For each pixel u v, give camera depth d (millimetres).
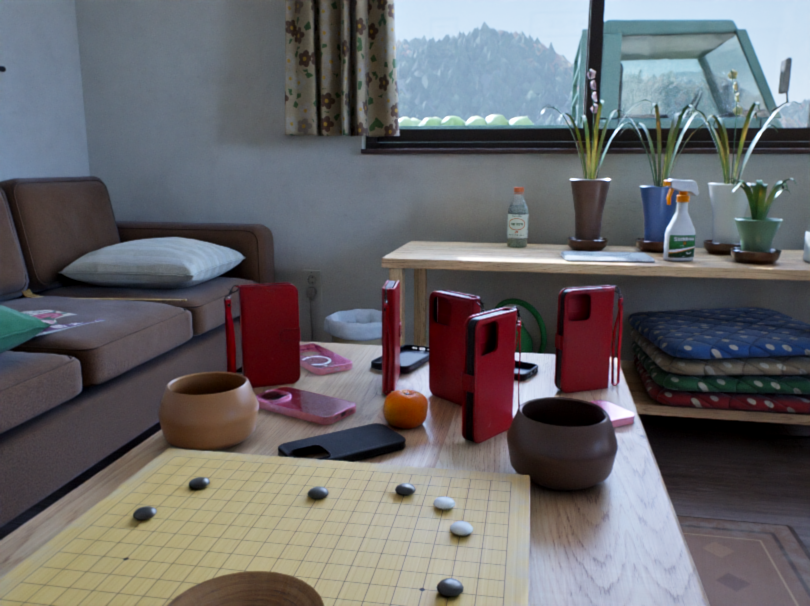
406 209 2533
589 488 790
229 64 2549
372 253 2589
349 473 756
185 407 856
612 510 740
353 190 2556
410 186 2514
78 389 1476
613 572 627
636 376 2203
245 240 2433
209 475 750
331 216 2590
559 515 729
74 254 2207
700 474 1876
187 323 1919
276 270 2672
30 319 1404
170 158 2662
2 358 1415
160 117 2637
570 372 1112
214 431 859
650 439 2114
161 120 2639
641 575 623
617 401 1080
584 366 1119
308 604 512
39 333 1554
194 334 2014
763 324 2023
